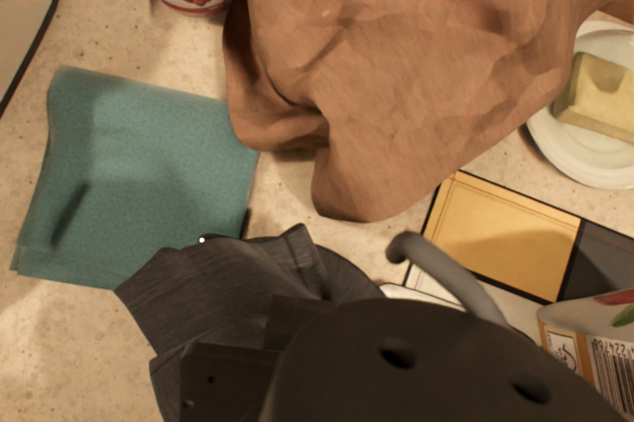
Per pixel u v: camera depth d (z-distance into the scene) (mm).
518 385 91
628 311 263
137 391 339
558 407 84
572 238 367
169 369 321
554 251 365
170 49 371
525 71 292
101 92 334
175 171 342
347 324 89
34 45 353
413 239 97
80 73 340
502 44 280
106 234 344
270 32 295
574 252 365
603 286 363
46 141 357
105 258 343
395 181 272
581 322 295
